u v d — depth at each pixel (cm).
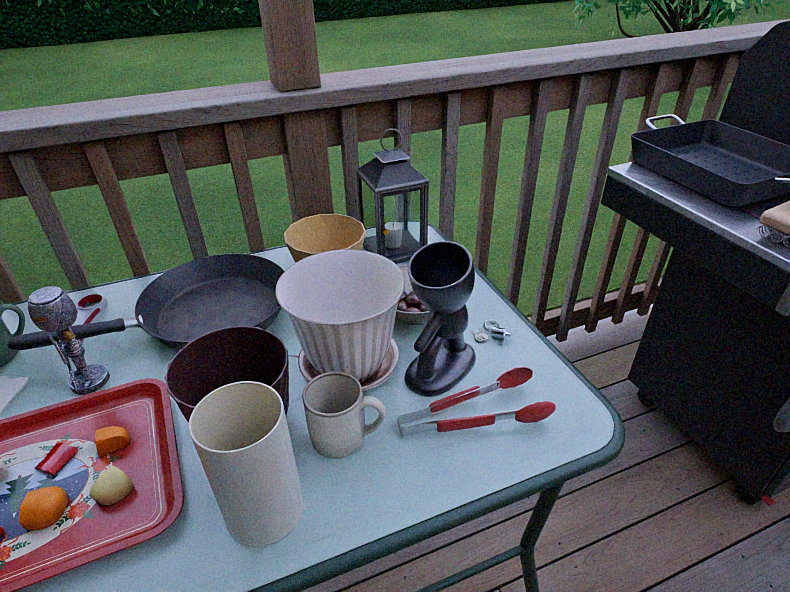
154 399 81.4
